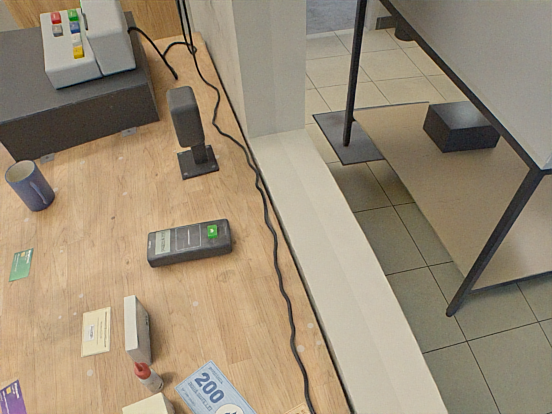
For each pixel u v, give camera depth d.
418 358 0.679
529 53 0.815
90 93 0.788
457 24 0.978
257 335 0.692
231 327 0.697
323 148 2.150
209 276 0.732
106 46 0.748
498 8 0.850
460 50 1.003
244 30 0.621
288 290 0.720
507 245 1.644
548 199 1.754
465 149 1.843
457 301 1.647
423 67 2.492
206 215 0.782
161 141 0.870
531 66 0.822
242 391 0.661
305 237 0.760
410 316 1.782
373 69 2.469
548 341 1.750
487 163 1.825
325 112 2.277
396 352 0.682
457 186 1.758
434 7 1.034
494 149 1.867
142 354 0.634
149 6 1.732
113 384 0.666
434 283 1.840
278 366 0.674
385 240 1.919
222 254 0.738
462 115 1.734
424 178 1.770
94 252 0.759
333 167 2.093
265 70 0.705
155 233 0.726
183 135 0.711
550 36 0.760
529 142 0.916
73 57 0.769
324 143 2.166
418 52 2.563
